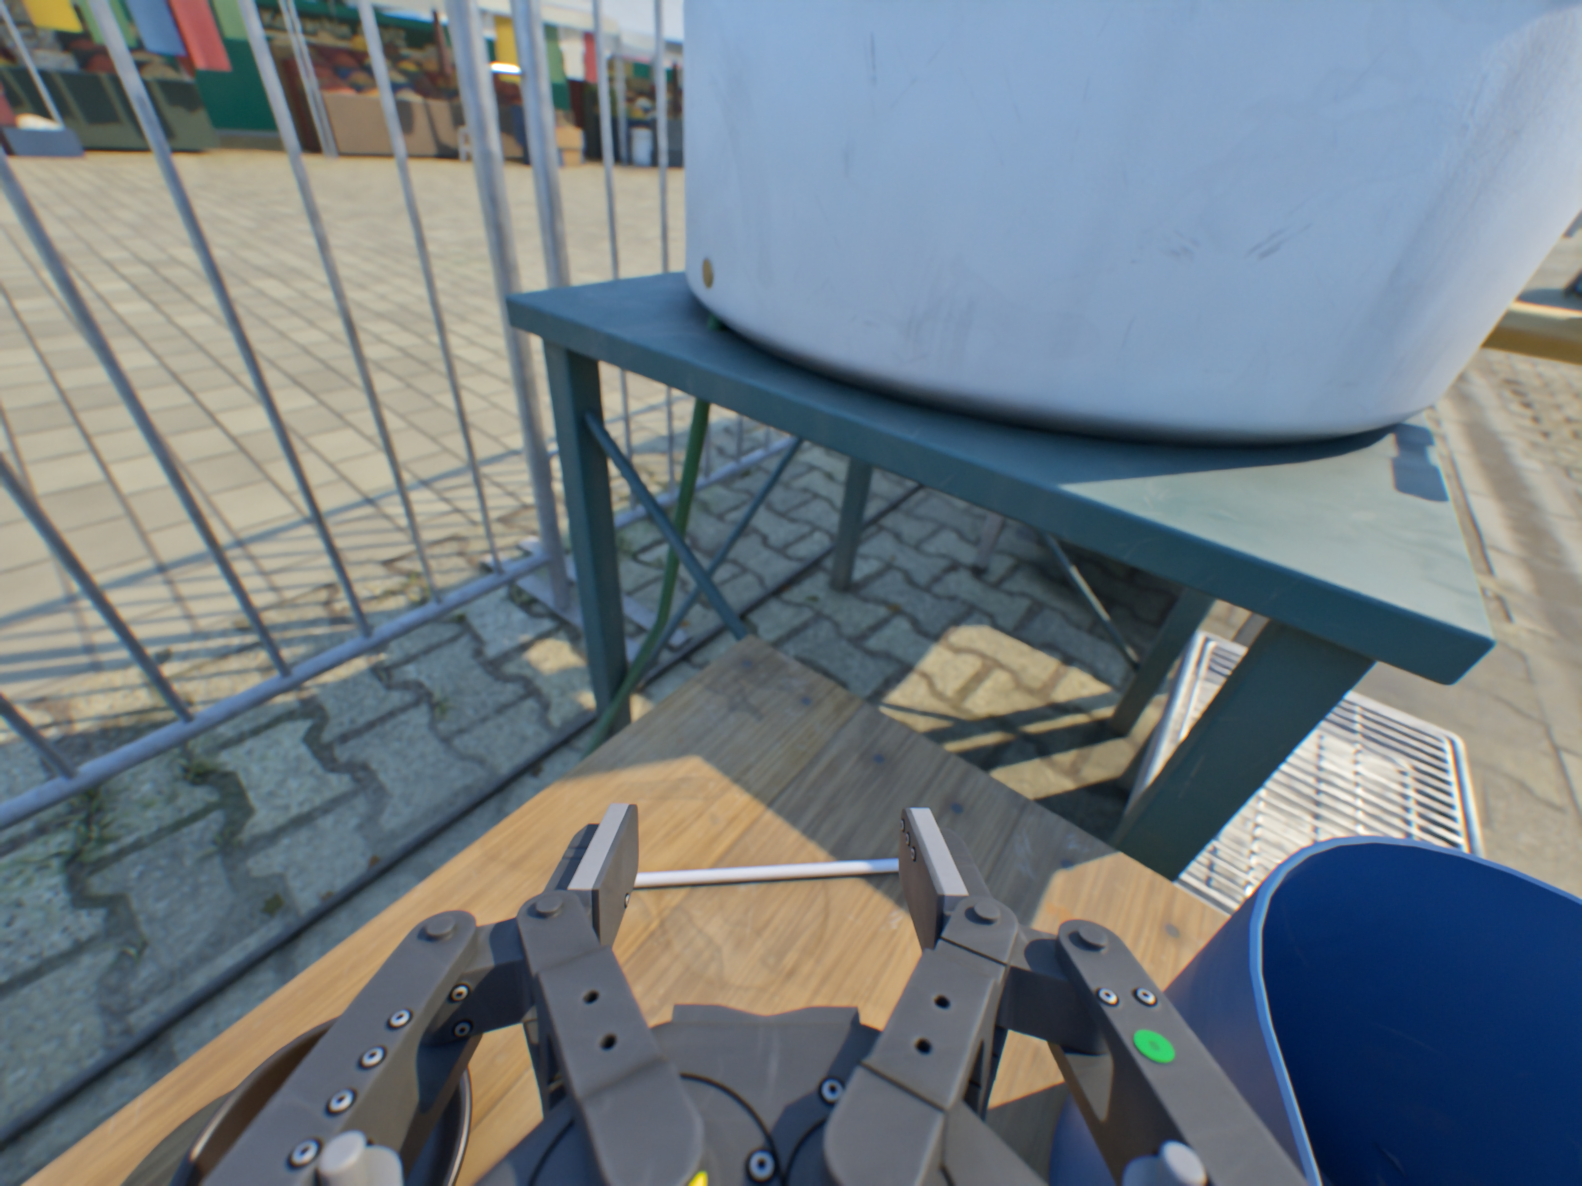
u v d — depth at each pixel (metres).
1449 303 0.347
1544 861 0.995
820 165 0.369
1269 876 0.167
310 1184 0.077
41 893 0.789
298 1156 0.078
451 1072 0.109
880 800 0.370
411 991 0.103
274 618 1.222
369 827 0.894
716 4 0.396
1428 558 0.306
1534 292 6.836
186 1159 0.202
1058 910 0.325
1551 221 0.344
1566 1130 0.180
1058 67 0.290
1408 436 0.451
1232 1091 0.089
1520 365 3.865
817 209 0.382
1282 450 0.409
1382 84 0.273
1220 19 0.266
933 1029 0.092
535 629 1.252
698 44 0.433
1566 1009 0.176
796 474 1.898
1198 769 0.380
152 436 0.684
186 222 0.639
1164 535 0.315
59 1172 0.221
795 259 0.407
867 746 0.402
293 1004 0.267
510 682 1.136
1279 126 0.283
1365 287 0.326
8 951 0.735
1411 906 0.190
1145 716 1.186
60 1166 0.222
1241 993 0.148
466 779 0.966
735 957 0.295
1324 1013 0.223
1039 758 1.083
